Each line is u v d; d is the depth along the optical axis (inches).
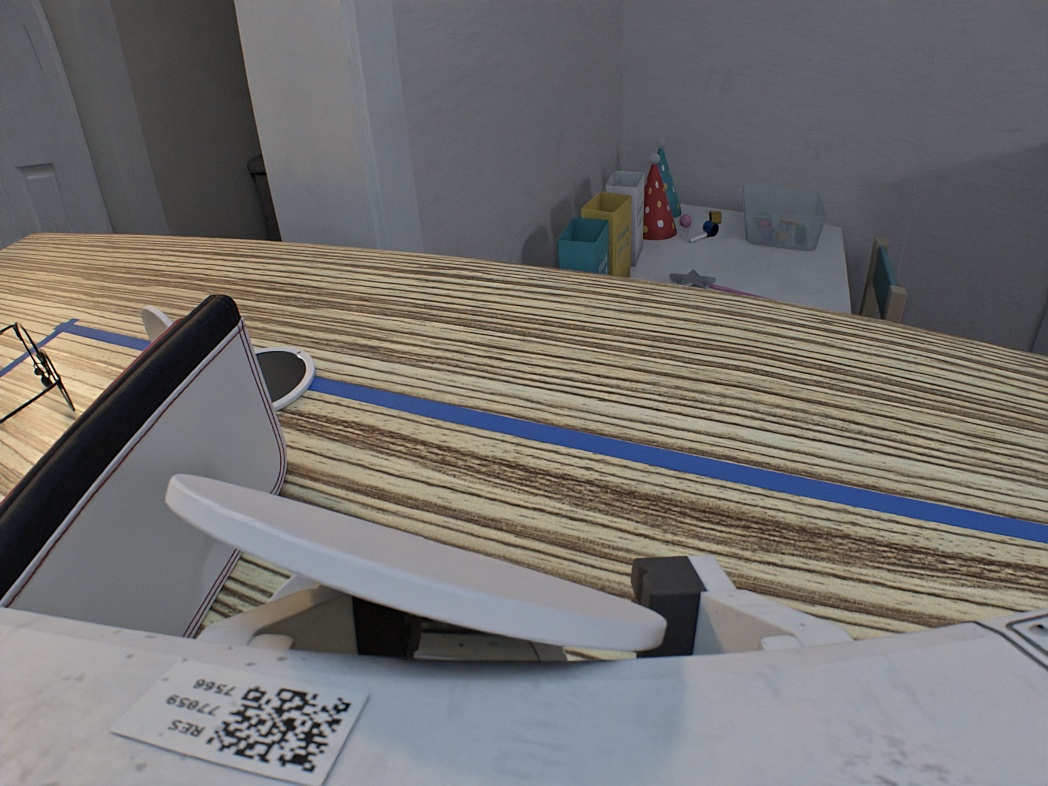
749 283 43.10
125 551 7.36
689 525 10.26
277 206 24.69
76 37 37.59
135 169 45.45
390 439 12.40
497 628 2.24
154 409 7.95
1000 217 45.43
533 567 9.79
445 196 28.34
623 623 2.58
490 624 2.23
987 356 13.58
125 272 20.68
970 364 13.35
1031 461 10.61
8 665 2.09
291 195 24.10
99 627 2.55
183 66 46.83
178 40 45.39
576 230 38.61
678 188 56.37
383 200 23.21
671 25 47.74
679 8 46.59
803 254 46.75
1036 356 13.49
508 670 2.52
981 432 11.44
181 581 8.52
